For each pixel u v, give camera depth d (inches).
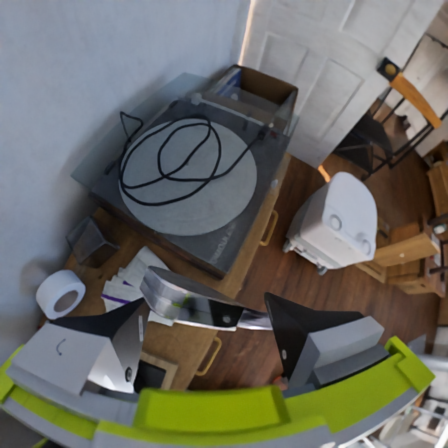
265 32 23.68
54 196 12.37
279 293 39.11
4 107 4.99
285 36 22.79
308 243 33.75
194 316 3.14
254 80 29.28
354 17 12.59
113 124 15.03
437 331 34.22
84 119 11.58
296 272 40.87
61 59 6.52
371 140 37.23
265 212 18.07
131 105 15.71
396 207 50.92
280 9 17.91
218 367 33.16
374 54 16.25
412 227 37.71
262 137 12.62
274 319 3.94
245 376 32.66
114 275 14.74
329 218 28.17
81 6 4.60
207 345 13.89
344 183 29.98
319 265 39.36
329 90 28.81
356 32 14.89
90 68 9.02
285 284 39.83
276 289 39.37
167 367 12.51
